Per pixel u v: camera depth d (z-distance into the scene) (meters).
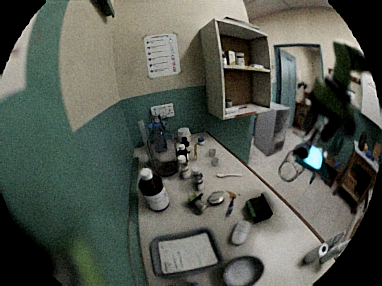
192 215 0.358
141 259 0.203
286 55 1.665
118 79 0.634
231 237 0.247
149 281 0.140
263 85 0.808
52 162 0.091
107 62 0.460
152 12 0.498
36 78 0.053
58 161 0.105
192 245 0.252
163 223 0.335
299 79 2.263
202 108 0.888
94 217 0.144
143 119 0.788
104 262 0.088
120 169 0.461
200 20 0.606
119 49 0.555
